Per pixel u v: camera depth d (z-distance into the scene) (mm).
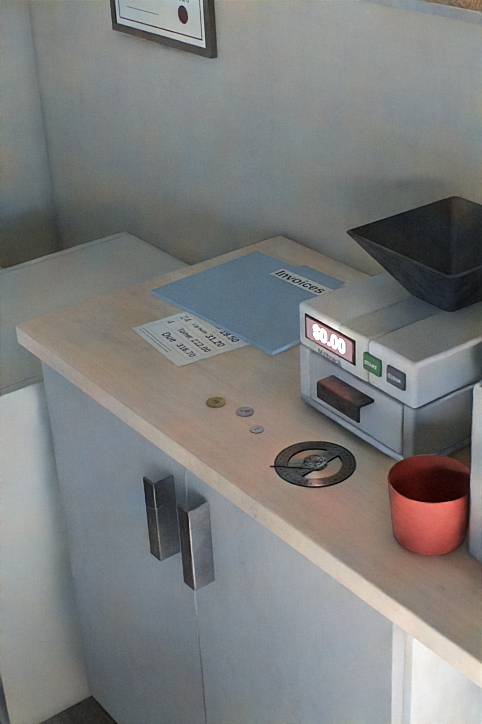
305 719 1513
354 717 1408
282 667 1518
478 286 1417
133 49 2296
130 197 2496
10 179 2723
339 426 1515
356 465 1434
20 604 2118
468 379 1402
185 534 1546
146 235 2493
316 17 1829
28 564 2097
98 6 2352
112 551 1863
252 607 1533
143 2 2191
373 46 1746
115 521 1814
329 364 1484
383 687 1333
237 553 1518
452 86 1643
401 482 1312
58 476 1951
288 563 1419
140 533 1751
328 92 1863
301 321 1507
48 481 2057
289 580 1430
